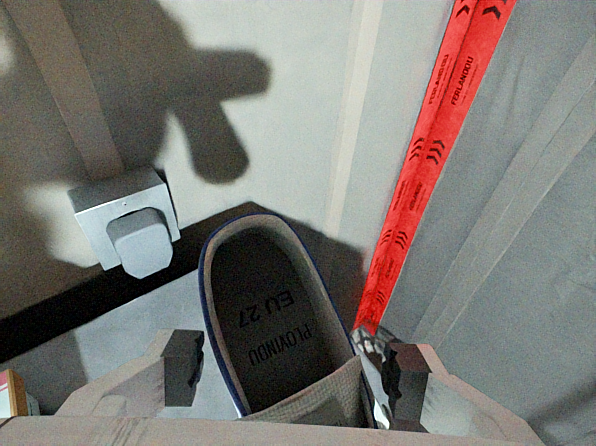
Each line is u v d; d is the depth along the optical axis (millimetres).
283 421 106
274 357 155
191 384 117
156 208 469
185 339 121
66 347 396
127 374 103
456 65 728
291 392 153
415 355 122
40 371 379
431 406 114
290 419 105
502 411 100
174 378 115
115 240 421
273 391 152
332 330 135
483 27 663
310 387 105
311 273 136
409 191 959
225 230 124
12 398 305
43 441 74
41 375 377
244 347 153
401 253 1084
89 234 437
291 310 161
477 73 701
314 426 81
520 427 95
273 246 166
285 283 163
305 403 105
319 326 158
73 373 378
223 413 354
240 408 117
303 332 159
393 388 121
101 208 425
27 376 376
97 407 91
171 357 113
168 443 74
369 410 114
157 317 422
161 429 77
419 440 79
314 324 159
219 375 379
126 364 108
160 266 481
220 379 376
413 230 1004
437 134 823
